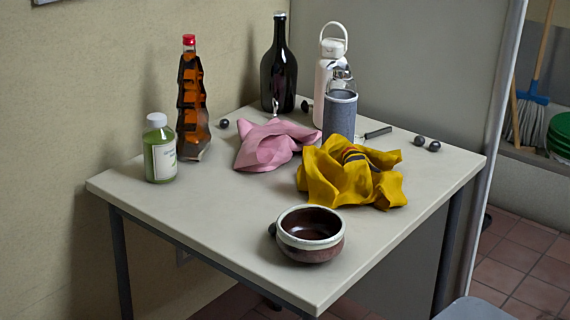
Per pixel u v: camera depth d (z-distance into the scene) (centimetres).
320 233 117.2
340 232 109.0
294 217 116.8
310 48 175.0
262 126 149.9
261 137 138.7
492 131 148.0
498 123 146.9
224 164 142.1
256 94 176.0
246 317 206.9
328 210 115.3
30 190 129.8
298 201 129.3
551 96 296.6
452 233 155.0
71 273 145.3
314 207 116.4
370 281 191.3
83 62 129.7
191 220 122.9
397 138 154.5
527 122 295.6
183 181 135.5
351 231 120.5
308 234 117.0
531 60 296.8
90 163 139.4
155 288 169.5
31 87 122.5
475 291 219.7
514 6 134.6
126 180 135.5
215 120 161.8
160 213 124.8
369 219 124.0
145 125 148.2
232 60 164.0
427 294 178.7
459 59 147.6
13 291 134.6
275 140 140.7
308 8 170.7
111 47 133.8
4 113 120.0
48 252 138.4
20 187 127.8
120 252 143.4
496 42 140.6
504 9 136.9
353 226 121.9
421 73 155.4
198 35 151.9
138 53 139.8
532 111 292.6
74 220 141.1
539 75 296.8
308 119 163.1
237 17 160.3
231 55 163.1
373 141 152.9
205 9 151.0
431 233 170.3
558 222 250.6
